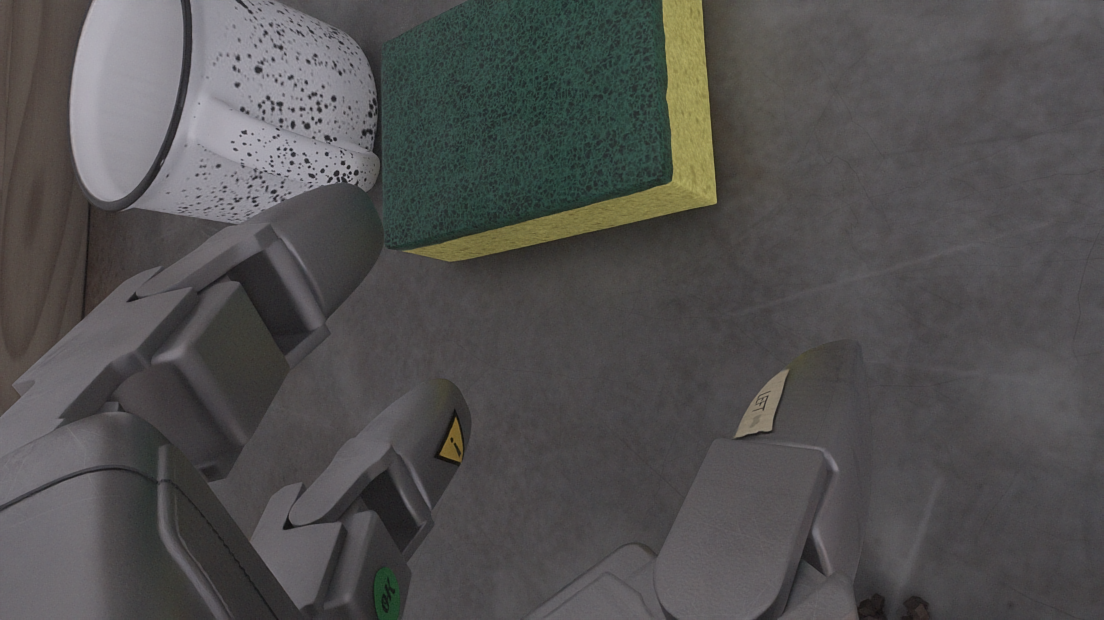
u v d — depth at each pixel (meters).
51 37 0.445
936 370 0.170
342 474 0.168
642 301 0.217
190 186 0.255
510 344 0.247
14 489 0.082
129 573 0.072
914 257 0.174
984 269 0.165
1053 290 0.157
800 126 0.192
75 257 0.453
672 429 0.209
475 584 0.250
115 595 0.070
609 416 0.222
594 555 0.222
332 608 0.140
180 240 0.390
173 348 0.114
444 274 0.269
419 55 0.235
